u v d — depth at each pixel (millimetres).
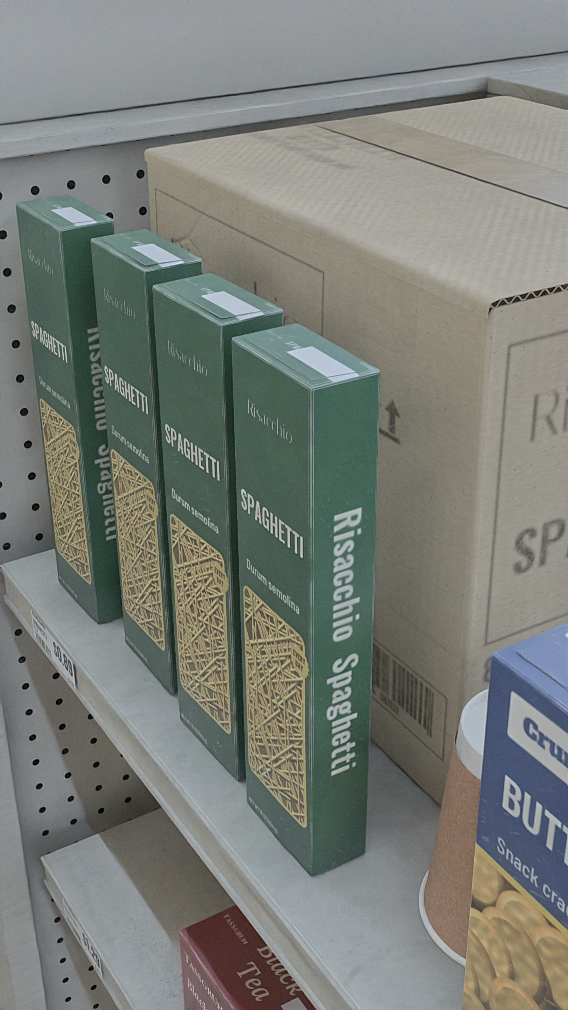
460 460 566
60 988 1138
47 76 814
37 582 869
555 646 441
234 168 724
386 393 602
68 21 807
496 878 475
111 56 831
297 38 897
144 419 675
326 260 620
